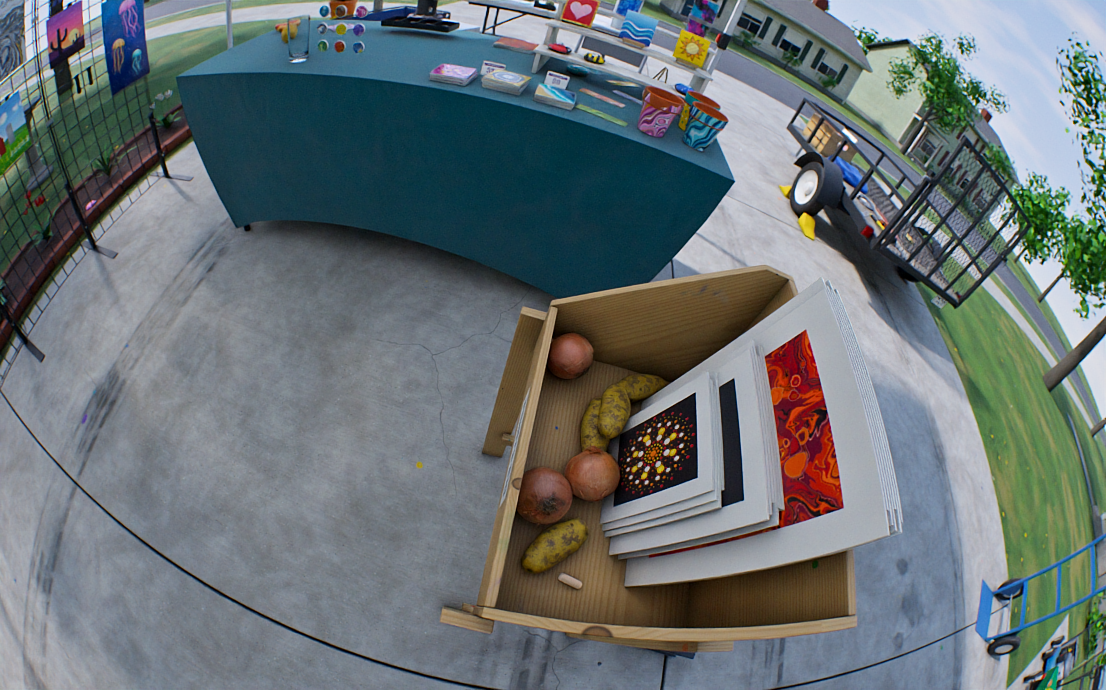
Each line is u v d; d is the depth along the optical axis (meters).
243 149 1.027
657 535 0.449
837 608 0.255
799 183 2.799
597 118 0.946
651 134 0.961
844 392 0.329
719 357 0.538
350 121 0.948
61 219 1.027
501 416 0.945
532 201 1.114
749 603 0.372
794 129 3.218
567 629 0.316
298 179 1.133
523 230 1.208
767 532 0.342
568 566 0.492
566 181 1.043
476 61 1.056
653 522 0.455
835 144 2.808
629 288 0.572
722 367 0.482
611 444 0.605
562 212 1.129
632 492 0.505
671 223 1.090
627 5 1.010
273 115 0.925
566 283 1.366
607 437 0.564
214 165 1.080
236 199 1.220
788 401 0.392
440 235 1.280
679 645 0.448
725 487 0.392
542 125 0.919
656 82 1.091
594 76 1.207
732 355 0.485
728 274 0.515
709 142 0.975
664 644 0.482
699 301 0.560
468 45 1.167
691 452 0.443
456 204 1.162
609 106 1.032
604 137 0.921
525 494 0.479
